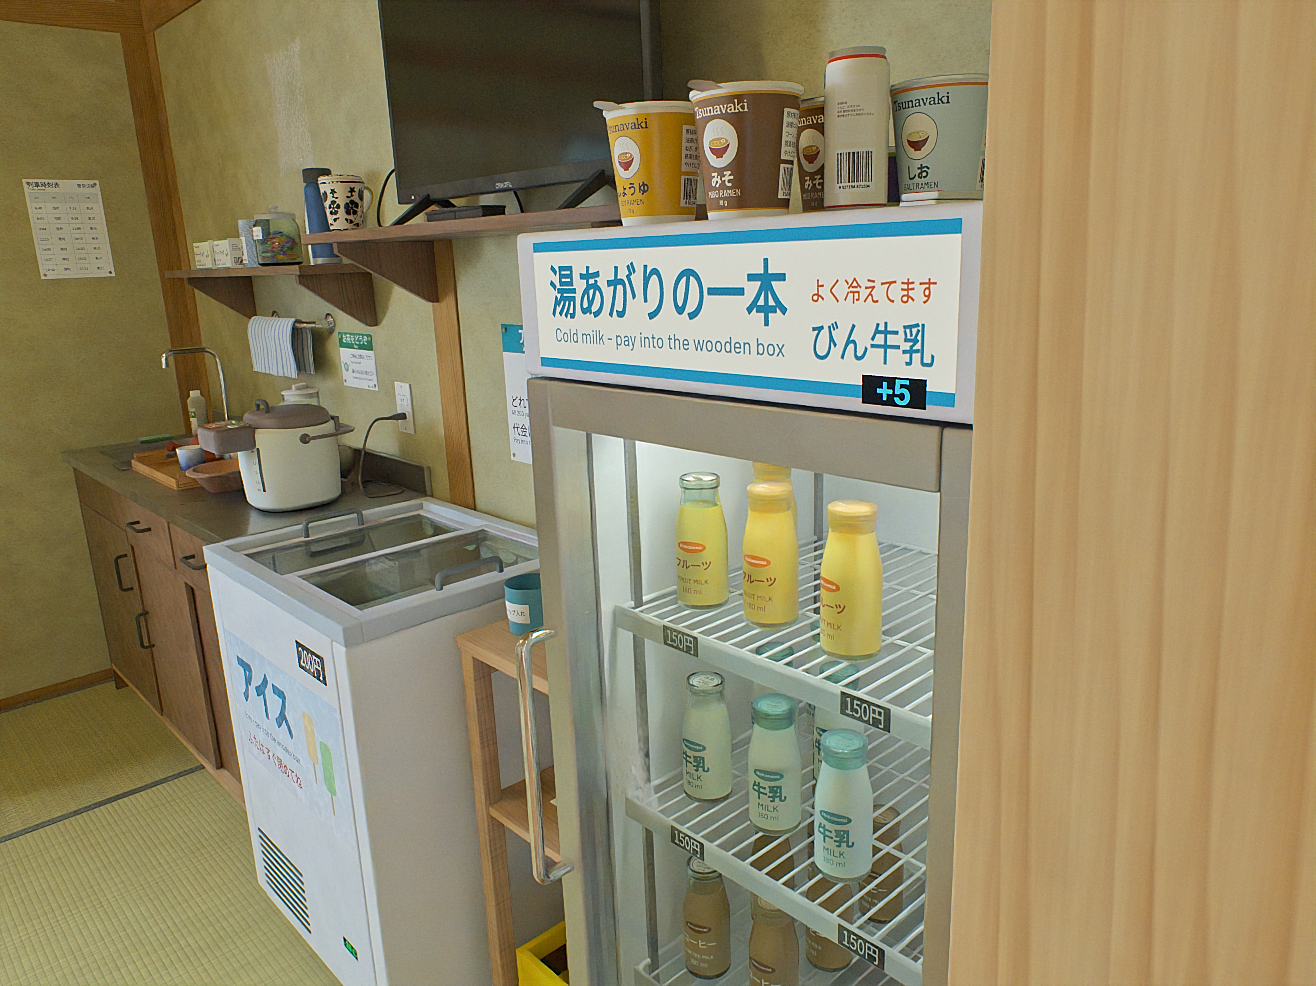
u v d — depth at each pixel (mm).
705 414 763
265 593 1637
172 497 2330
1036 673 282
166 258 3214
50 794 2568
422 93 1686
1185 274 231
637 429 828
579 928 1071
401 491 2278
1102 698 268
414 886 1576
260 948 1955
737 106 769
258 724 1815
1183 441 239
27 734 2910
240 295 2805
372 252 1939
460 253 1971
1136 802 267
